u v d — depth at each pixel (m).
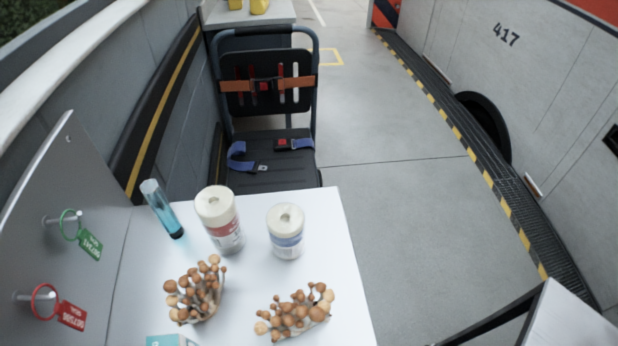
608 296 1.075
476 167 1.802
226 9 1.305
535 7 1.346
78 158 0.310
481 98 2.040
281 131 1.177
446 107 2.268
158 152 0.687
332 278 0.398
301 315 0.293
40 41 0.344
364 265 1.329
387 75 2.568
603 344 0.374
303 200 0.487
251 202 0.480
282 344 0.334
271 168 1.037
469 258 1.356
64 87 0.323
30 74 0.304
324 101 2.213
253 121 2.017
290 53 0.967
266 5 1.256
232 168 1.020
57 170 0.267
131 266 0.388
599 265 1.145
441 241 1.423
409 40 3.101
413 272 1.308
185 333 0.333
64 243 0.268
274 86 1.043
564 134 1.346
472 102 2.367
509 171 1.796
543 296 0.452
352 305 0.372
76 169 0.305
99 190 0.357
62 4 4.194
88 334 0.277
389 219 1.507
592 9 0.990
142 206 0.463
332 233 0.447
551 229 1.482
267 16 1.204
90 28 0.423
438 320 1.151
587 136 1.191
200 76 1.159
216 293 0.345
